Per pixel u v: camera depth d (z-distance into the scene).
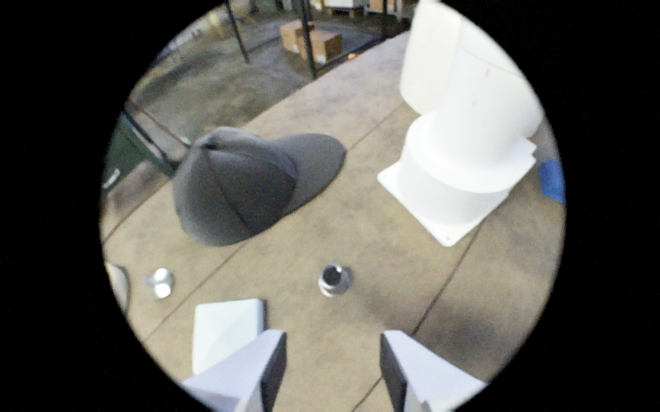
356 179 0.290
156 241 0.271
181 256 0.255
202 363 0.172
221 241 0.249
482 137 0.151
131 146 0.947
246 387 0.051
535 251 0.211
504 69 0.105
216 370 0.057
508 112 0.126
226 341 0.177
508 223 0.233
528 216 0.234
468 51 0.118
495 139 0.148
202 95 2.150
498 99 0.123
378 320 0.198
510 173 0.181
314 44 2.046
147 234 0.279
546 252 0.208
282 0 3.982
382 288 0.213
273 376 0.064
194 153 0.237
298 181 0.281
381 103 0.379
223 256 0.250
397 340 0.079
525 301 0.186
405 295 0.207
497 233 0.229
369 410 0.158
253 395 0.050
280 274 0.232
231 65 2.509
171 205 0.303
